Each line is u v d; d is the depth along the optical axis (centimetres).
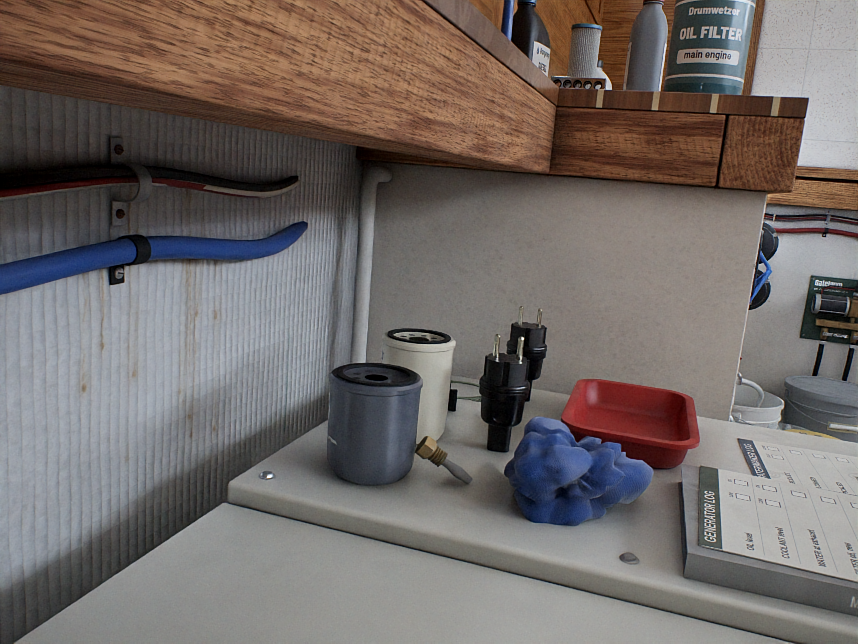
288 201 71.7
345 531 47.5
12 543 45.2
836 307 262.4
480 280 84.7
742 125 71.4
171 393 58.2
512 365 57.1
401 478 52.3
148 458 56.6
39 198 43.6
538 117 68.0
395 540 46.4
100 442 51.3
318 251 79.3
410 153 49.7
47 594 48.5
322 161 77.4
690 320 77.9
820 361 269.9
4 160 41.0
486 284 84.5
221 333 63.7
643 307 79.2
